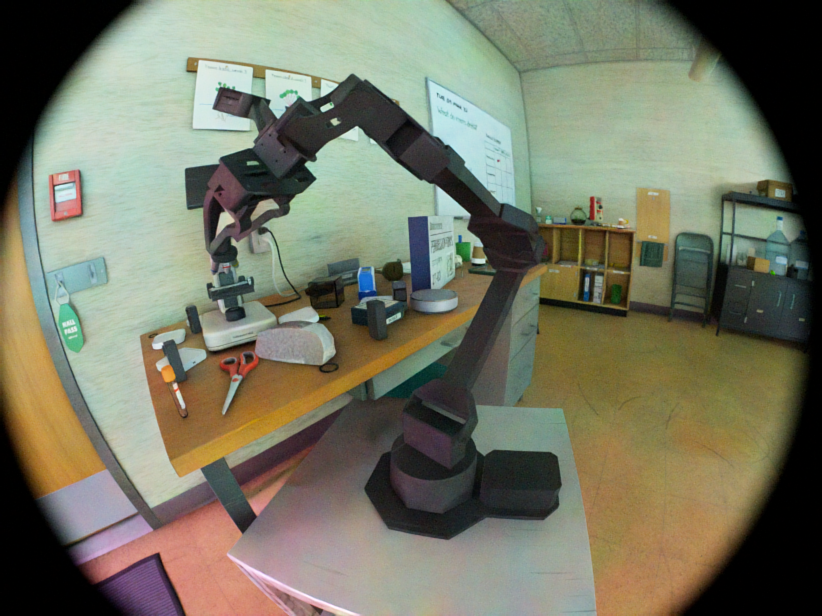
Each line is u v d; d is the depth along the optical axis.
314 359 0.485
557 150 2.888
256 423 0.343
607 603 0.458
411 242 0.843
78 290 0.537
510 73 2.575
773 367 1.186
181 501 0.829
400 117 0.231
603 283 2.684
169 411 0.345
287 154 0.238
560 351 2.084
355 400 0.684
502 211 0.372
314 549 0.314
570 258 3.179
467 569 0.279
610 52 1.872
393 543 0.327
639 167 2.337
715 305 2.006
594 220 2.613
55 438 0.523
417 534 0.338
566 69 2.411
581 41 1.831
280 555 0.298
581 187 2.858
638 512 0.723
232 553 0.287
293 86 0.942
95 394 0.601
